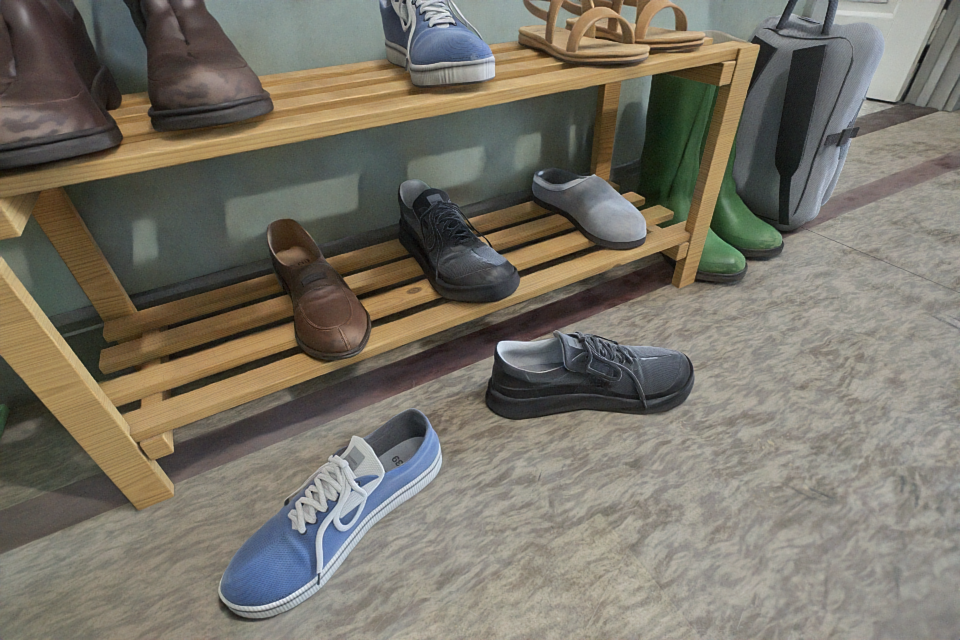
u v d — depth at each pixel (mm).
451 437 656
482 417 681
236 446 657
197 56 437
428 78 516
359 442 536
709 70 682
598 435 649
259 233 784
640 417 670
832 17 849
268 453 646
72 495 607
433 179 884
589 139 1009
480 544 538
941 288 878
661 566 512
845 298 865
